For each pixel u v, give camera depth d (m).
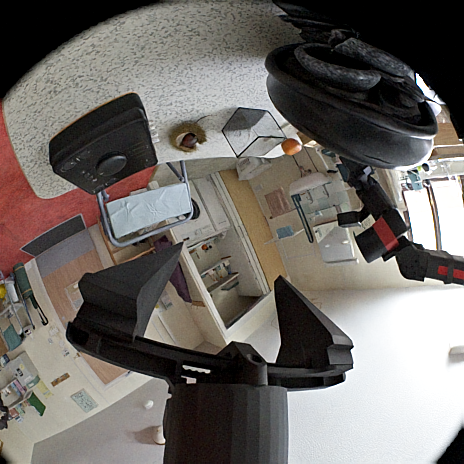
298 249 2.656
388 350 1.019
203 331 2.675
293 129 0.343
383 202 0.208
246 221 2.570
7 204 0.476
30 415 0.904
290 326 0.124
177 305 2.639
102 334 0.069
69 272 1.776
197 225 2.303
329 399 1.005
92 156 0.132
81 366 1.728
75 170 0.134
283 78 0.071
